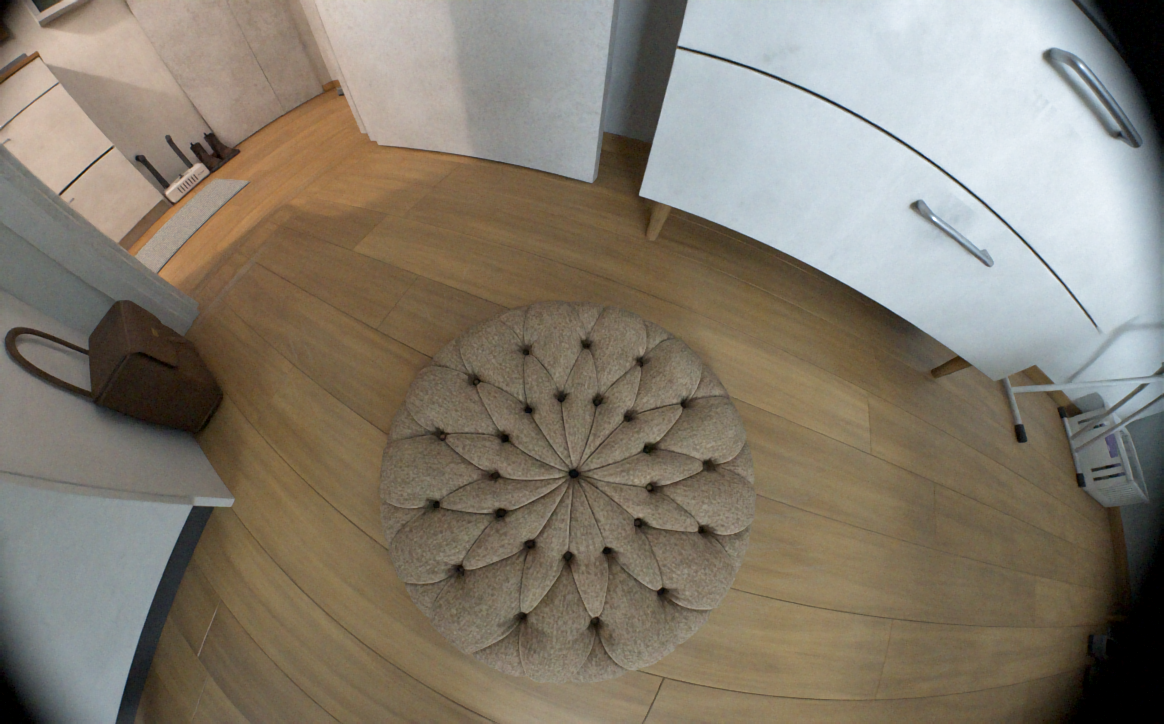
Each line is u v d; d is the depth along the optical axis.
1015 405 0.339
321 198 0.682
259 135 1.158
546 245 0.557
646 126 0.664
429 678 0.227
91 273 0.220
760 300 0.504
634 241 0.569
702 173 0.367
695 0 0.189
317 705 0.183
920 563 0.246
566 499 0.281
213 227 0.674
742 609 0.265
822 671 0.202
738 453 0.304
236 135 1.100
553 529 0.265
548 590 0.240
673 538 0.257
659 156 0.376
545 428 0.317
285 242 0.592
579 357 0.362
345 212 0.636
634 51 0.509
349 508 0.324
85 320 0.227
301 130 1.056
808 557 0.288
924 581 0.229
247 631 0.214
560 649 0.202
